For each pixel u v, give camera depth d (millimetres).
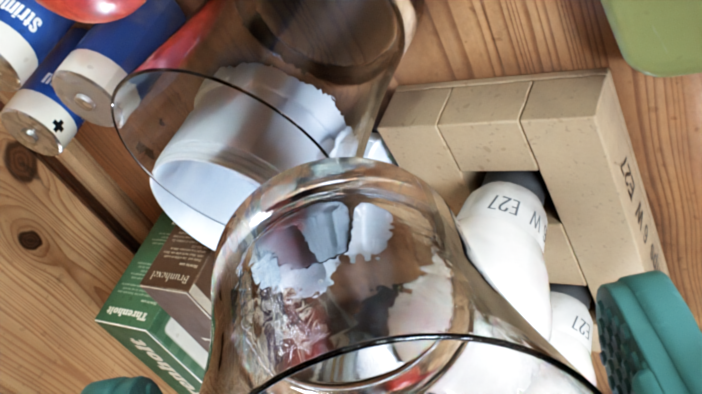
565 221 314
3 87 338
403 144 315
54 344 502
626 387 126
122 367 551
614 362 134
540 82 286
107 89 309
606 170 281
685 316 117
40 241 489
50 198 494
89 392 134
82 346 521
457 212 339
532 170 297
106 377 539
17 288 477
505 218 289
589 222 309
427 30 295
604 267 330
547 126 274
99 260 529
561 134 275
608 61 274
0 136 462
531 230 290
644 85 276
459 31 289
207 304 409
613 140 280
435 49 302
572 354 329
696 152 292
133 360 560
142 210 533
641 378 111
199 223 389
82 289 518
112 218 551
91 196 534
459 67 305
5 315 471
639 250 312
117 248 542
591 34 267
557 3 262
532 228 291
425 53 306
